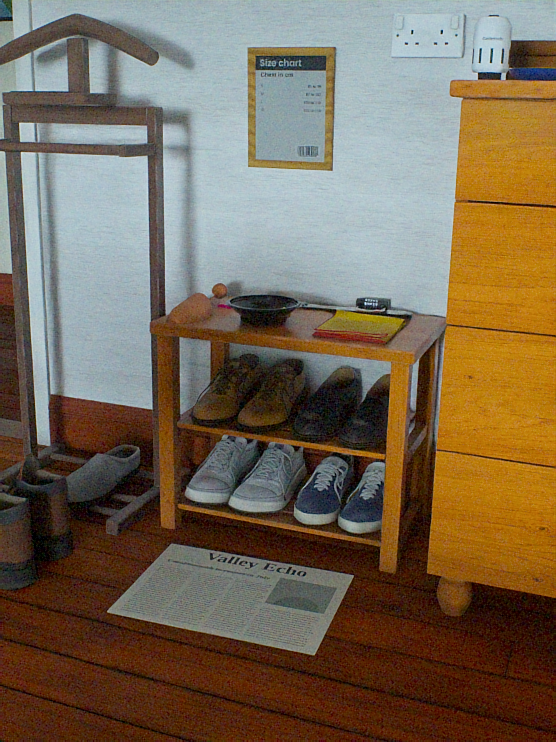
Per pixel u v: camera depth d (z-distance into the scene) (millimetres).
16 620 1622
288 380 1973
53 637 1573
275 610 1668
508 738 1338
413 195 1930
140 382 2306
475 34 1384
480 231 1423
